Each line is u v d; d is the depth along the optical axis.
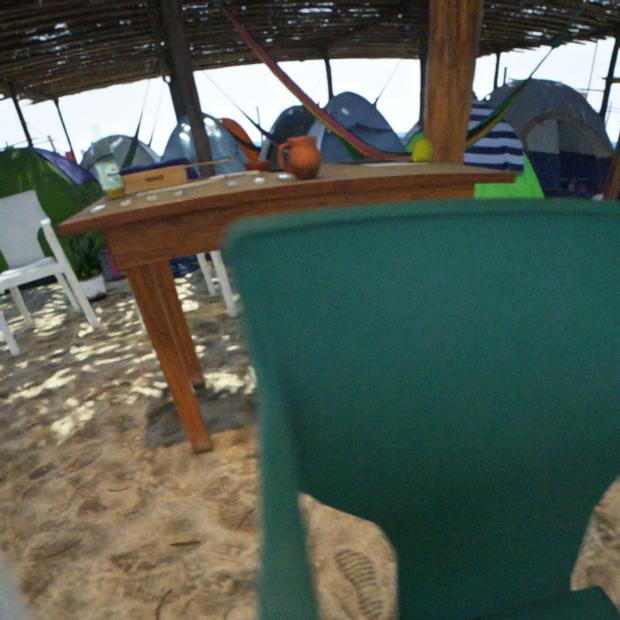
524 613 0.482
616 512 1.141
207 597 1.025
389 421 0.318
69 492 1.335
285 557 0.260
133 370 1.947
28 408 1.777
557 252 0.267
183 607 1.007
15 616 0.228
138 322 2.424
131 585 1.055
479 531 0.413
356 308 0.262
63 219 3.273
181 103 4.270
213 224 0.922
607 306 0.296
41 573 1.098
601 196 4.129
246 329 0.252
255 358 0.262
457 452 0.351
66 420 1.672
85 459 1.455
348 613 0.973
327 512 1.202
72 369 2.030
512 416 0.341
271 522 0.266
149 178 1.161
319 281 0.247
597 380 0.335
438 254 0.254
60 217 3.261
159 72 7.445
